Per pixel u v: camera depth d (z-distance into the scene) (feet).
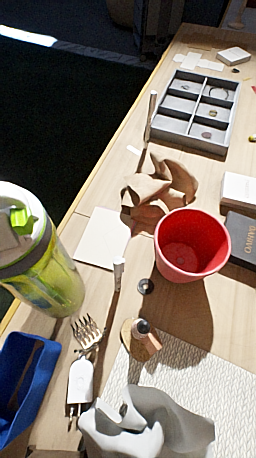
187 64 2.475
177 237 1.313
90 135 6.189
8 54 8.315
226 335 1.121
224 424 0.947
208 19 10.497
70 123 6.449
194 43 2.733
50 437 0.916
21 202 0.463
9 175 5.368
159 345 1.019
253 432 0.940
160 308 1.176
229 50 2.566
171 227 1.209
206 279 1.263
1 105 6.735
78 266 1.277
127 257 1.314
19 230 0.458
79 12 10.462
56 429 0.927
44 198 5.058
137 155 1.738
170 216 1.114
